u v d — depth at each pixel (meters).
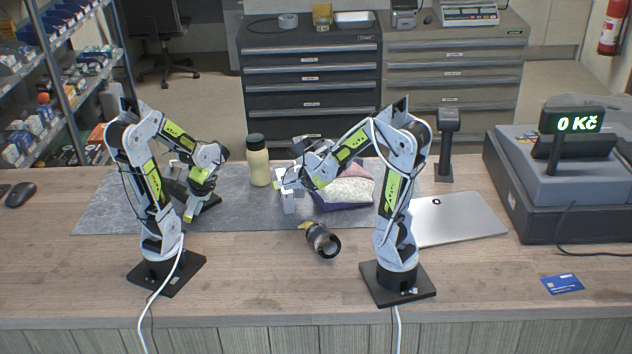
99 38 4.231
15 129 2.581
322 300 1.218
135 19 4.148
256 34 2.754
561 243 1.337
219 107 4.149
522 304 1.179
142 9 4.101
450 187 1.559
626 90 3.845
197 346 1.260
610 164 1.294
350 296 1.224
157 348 1.267
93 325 1.224
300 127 3.000
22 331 1.244
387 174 1.070
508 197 1.418
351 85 2.815
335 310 1.191
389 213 1.118
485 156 1.622
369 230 1.415
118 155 1.112
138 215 1.231
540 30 4.435
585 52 4.467
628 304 1.163
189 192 1.417
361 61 2.780
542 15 4.364
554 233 1.285
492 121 2.960
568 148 1.293
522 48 2.720
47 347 1.273
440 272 1.274
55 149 3.440
